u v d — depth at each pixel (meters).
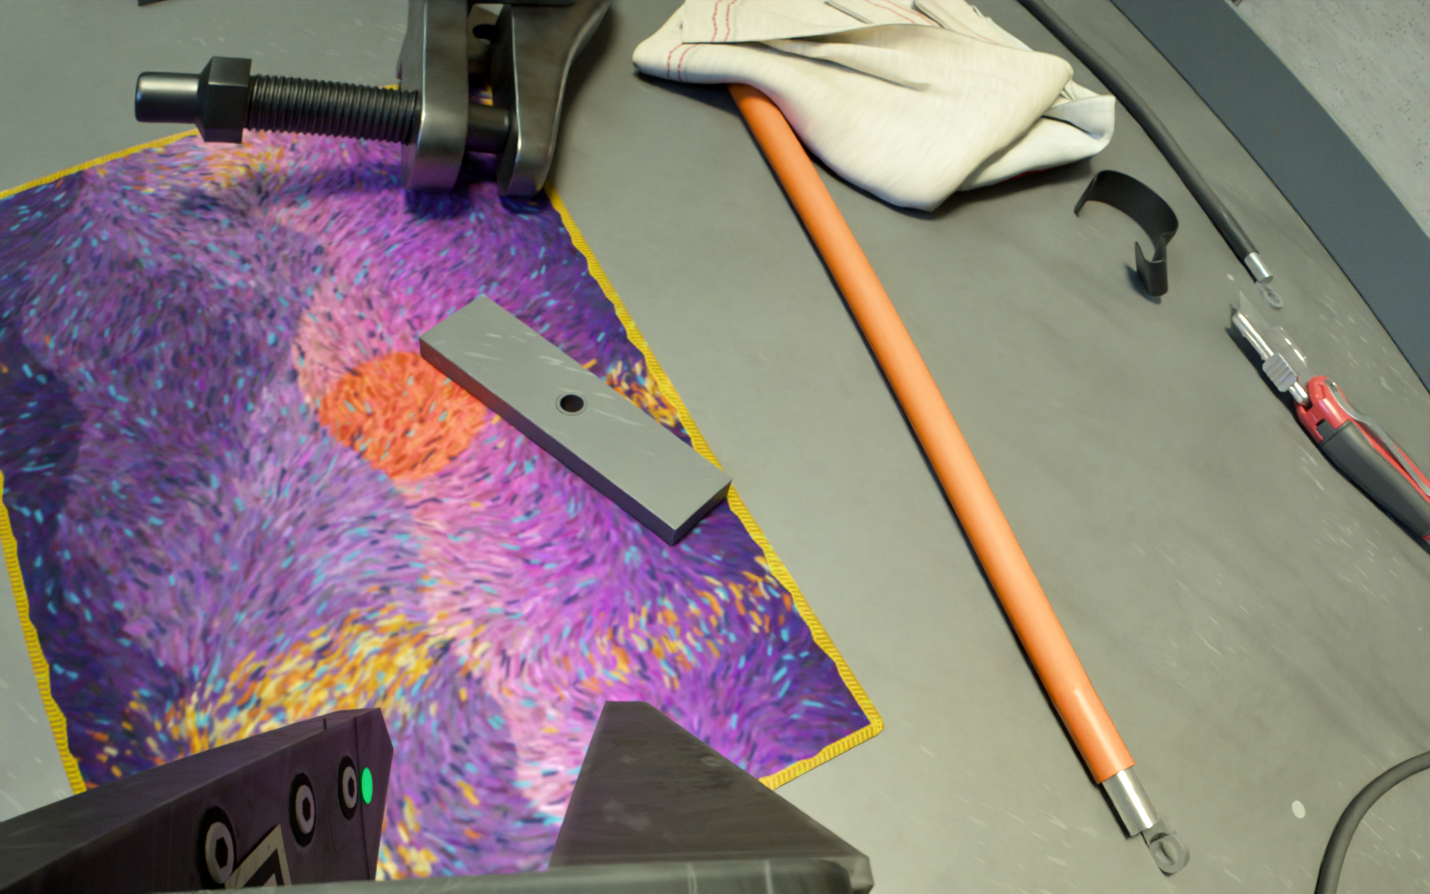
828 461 0.249
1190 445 0.338
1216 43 0.417
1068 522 0.293
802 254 0.261
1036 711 0.267
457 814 0.177
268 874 0.068
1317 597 0.355
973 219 0.308
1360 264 0.453
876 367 0.266
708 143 0.250
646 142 0.237
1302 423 0.382
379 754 0.107
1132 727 0.286
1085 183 0.354
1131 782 0.265
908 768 0.241
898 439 0.264
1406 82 0.376
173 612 0.145
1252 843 0.302
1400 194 0.415
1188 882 0.283
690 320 0.233
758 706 0.221
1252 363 0.379
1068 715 0.263
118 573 0.137
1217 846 0.293
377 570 0.174
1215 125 0.444
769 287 0.251
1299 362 0.378
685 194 0.241
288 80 0.136
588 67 0.230
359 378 0.176
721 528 0.225
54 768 0.126
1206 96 0.444
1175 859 0.282
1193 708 0.302
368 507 0.175
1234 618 0.324
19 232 0.118
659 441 0.212
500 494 0.194
